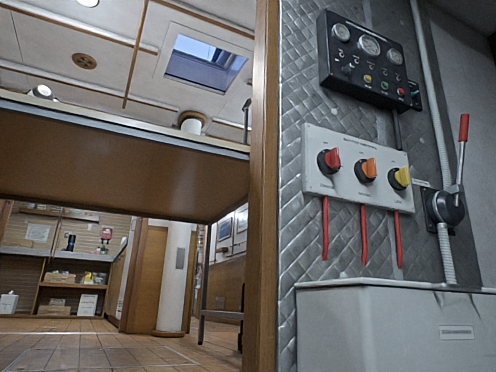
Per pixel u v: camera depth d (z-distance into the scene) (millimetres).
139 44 2428
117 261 4238
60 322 3937
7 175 1696
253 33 2300
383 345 735
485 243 1559
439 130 1560
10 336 2286
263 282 997
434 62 1819
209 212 2242
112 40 2380
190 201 2018
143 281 2950
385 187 1294
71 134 1257
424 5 1974
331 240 1138
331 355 812
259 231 1059
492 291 951
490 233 1601
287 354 945
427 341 794
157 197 1964
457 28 2131
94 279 5281
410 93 1579
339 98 1382
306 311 933
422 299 829
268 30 1342
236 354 1796
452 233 1416
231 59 3035
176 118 3431
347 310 791
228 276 5134
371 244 1212
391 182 1297
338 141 1258
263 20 1388
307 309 931
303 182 1146
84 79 2878
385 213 1293
